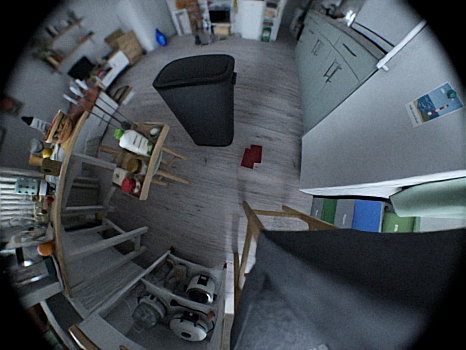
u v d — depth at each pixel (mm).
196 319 285
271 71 1145
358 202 410
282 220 842
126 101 1094
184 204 862
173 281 581
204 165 914
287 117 1000
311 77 710
